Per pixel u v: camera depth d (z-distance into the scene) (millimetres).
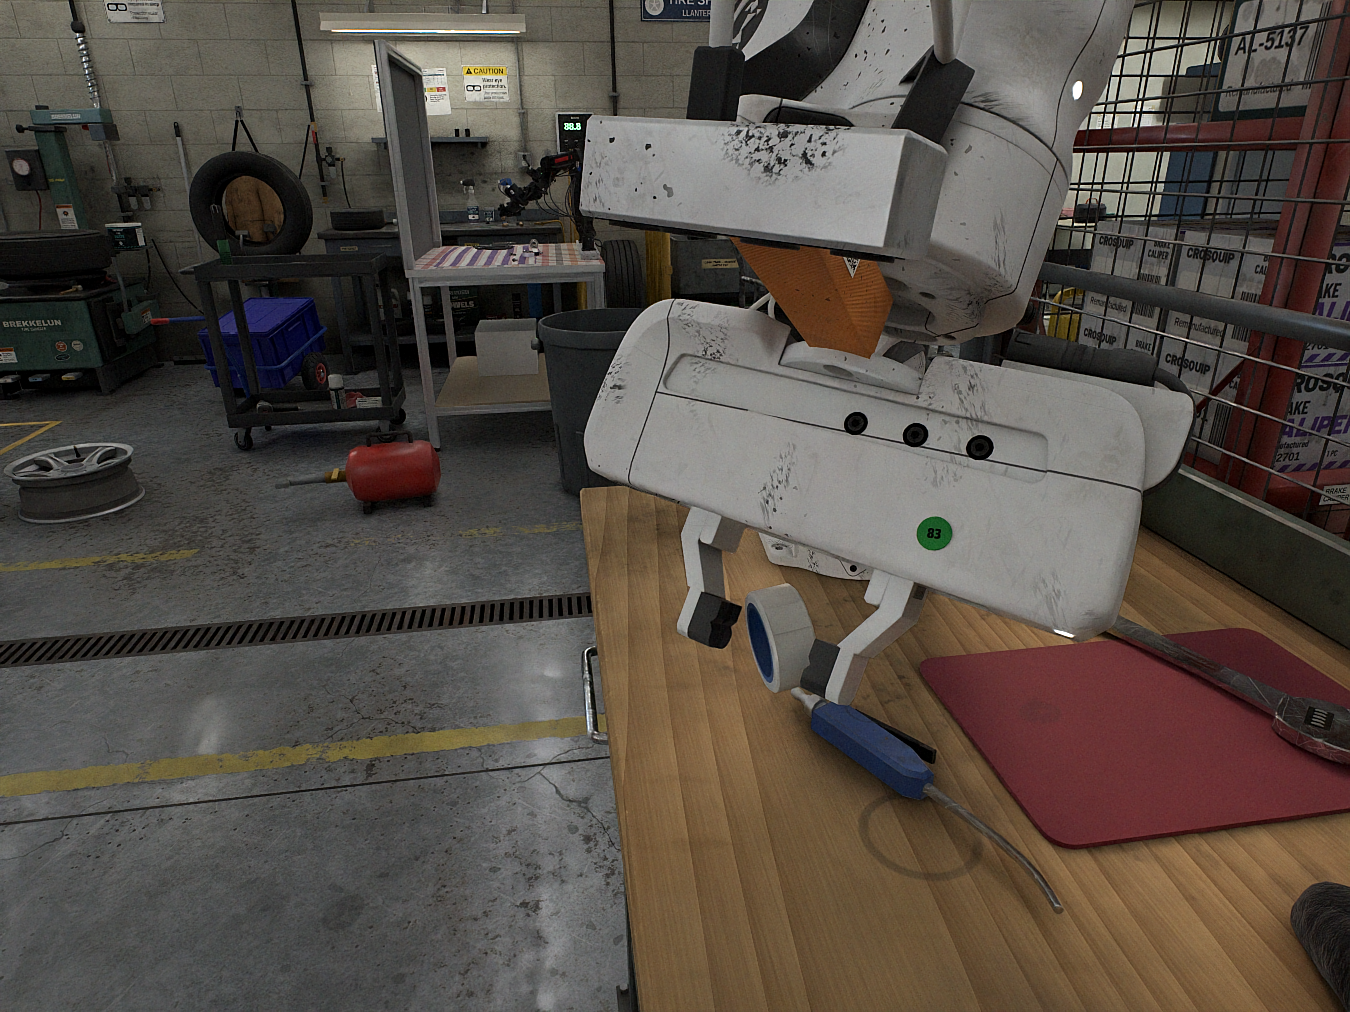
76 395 5121
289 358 4763
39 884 1627
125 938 1511
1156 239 982
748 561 872
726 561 872
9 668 2332
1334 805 531
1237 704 629
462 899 1581
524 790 1854
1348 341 753
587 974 1432
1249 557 797
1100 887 479
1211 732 599
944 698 641
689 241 5732
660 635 738
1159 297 983
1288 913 461
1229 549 821
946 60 253
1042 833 515
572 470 3415
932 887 480
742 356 309
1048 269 1196
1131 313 1039
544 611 2592
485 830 1744
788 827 524
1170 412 251
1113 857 499
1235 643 708
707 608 305
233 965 1457
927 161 182
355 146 5661
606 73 5727
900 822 527
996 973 429
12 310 4859
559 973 1435
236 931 1521
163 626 2534
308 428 4420
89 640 2486
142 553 3014
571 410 3288
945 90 256
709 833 521
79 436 4338
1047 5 268
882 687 662
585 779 1884
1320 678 659
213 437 4294
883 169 176
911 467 271
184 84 5382
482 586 2748
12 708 2159
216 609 2627
